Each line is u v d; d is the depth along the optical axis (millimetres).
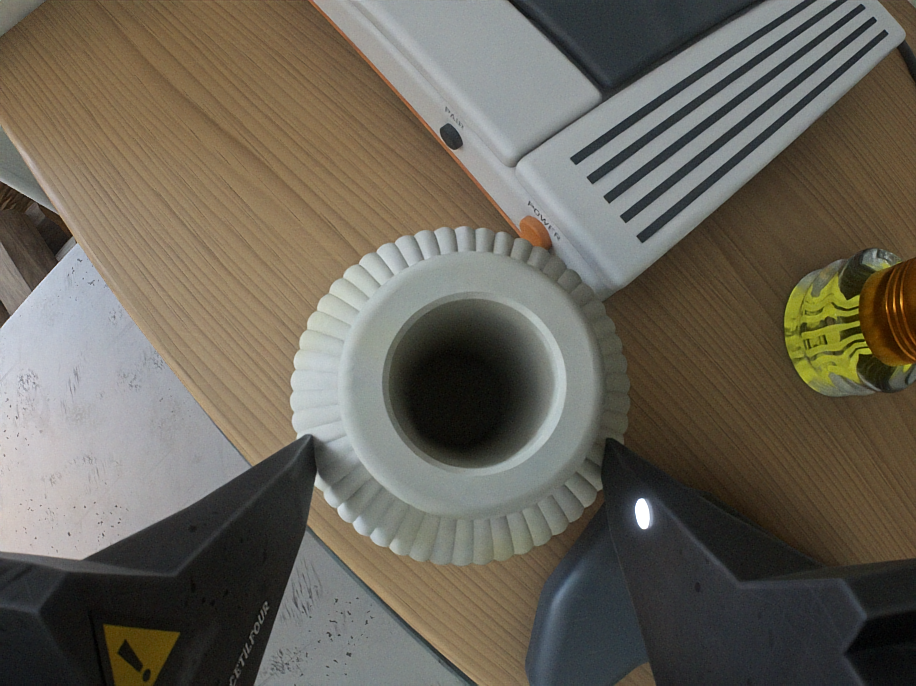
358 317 95
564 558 195
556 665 173
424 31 175
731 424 215
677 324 219
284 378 207
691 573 81
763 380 218
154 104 220
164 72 223
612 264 167
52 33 224
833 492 213
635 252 168
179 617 68
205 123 220
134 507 256
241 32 228
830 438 216
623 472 108
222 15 229
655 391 215
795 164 234
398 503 116
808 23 188
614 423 126
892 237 233
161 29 226
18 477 253
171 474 260
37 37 223
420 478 90
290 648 251
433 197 221
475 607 199
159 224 213
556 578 187
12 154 281
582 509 130
